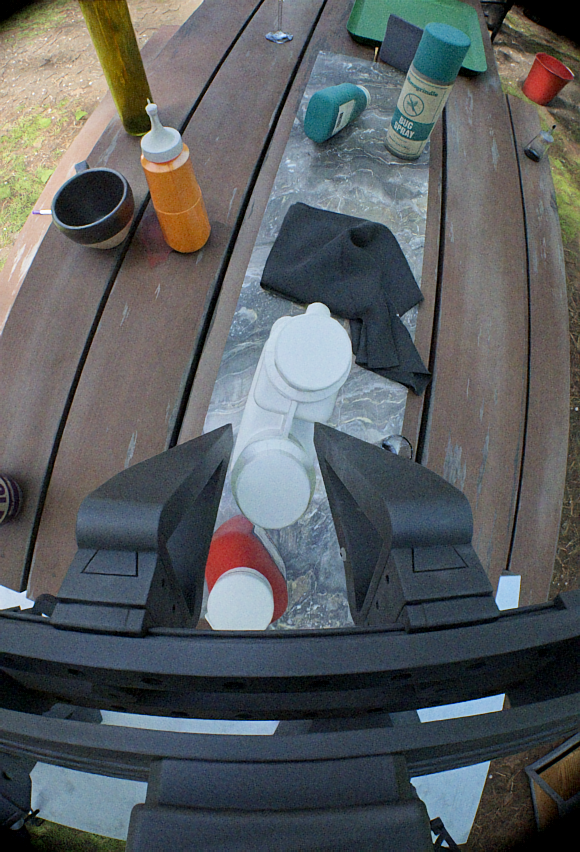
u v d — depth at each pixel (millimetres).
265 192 469
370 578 100
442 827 227
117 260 445
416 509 72
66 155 849
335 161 484
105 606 61
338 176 479
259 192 469
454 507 72
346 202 471
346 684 56
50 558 379
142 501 74
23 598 417
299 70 526
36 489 392
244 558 248
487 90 546
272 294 441
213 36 544
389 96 521
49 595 237
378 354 415
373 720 367
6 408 406
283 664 54
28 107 1415
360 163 486
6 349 419
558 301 821
